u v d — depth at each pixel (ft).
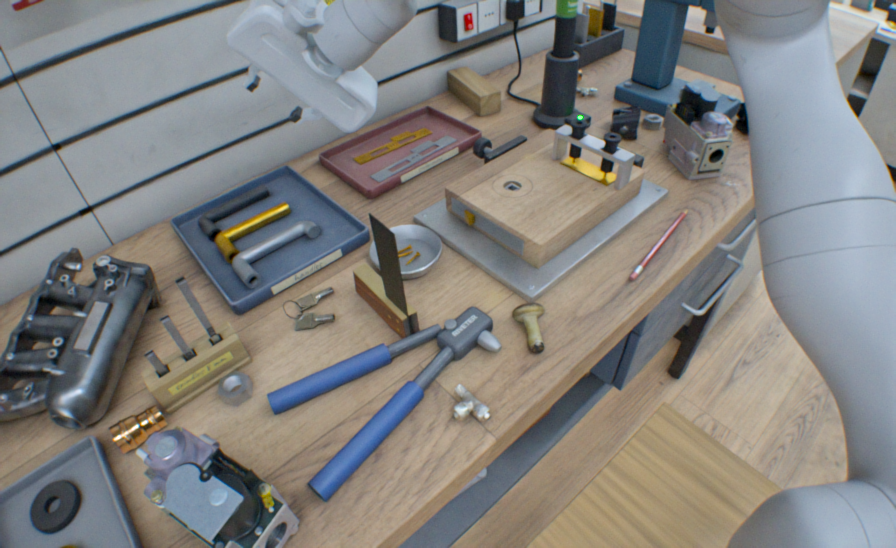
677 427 2.149
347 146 2.737
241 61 2.292
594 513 1.911
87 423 1.514
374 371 1.696
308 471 1.451
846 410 0.999
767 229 1.052
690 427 2.144
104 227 2.234
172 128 2.232
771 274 1.044
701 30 3.400
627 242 2.098
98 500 1.378
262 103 2.476
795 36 1.154
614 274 1.966
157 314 1.944
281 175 2.576
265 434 1.544
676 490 1.949
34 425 1.584
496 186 2.152
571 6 2.398
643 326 2.473
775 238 1.025
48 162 1.928
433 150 2.685
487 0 2.907
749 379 4.730
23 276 2.068
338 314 1.894
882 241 0.884
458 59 3.212
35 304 1.742
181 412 1.613
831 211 0.924
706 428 4.399
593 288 1.918
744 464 1.998
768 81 1.173
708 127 2.231
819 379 4.655
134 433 1.473
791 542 0.884
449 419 1.551
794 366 4.791
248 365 1.742
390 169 2.584
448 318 1.849
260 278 1.996
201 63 2.171
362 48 1.812
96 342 1.578
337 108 2.113
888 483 0.898
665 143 2.657
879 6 6.863
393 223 2.279
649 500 1.930
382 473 1.436
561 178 2.168
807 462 4.068
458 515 3.357
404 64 2.945
